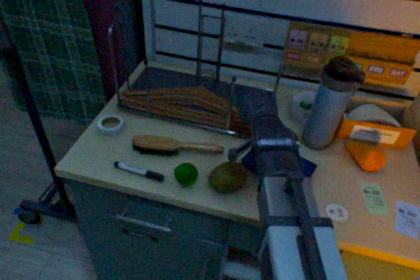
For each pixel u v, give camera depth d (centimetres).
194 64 124.8
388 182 89.7
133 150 92.0
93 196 92.2
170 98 105.3
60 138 223.0
